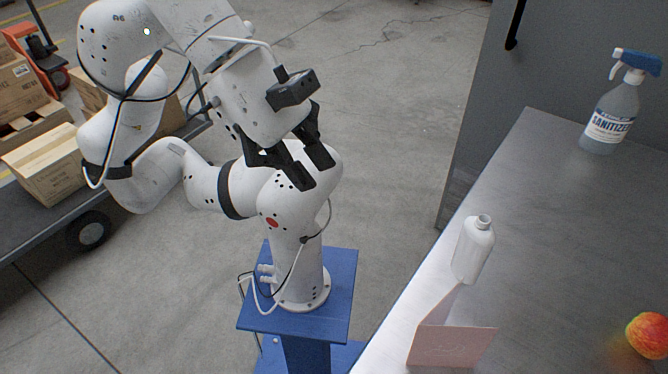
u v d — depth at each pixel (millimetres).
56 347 1557
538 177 945
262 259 908
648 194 902
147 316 1644
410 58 3061
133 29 457
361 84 2819
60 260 1839
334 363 1491
